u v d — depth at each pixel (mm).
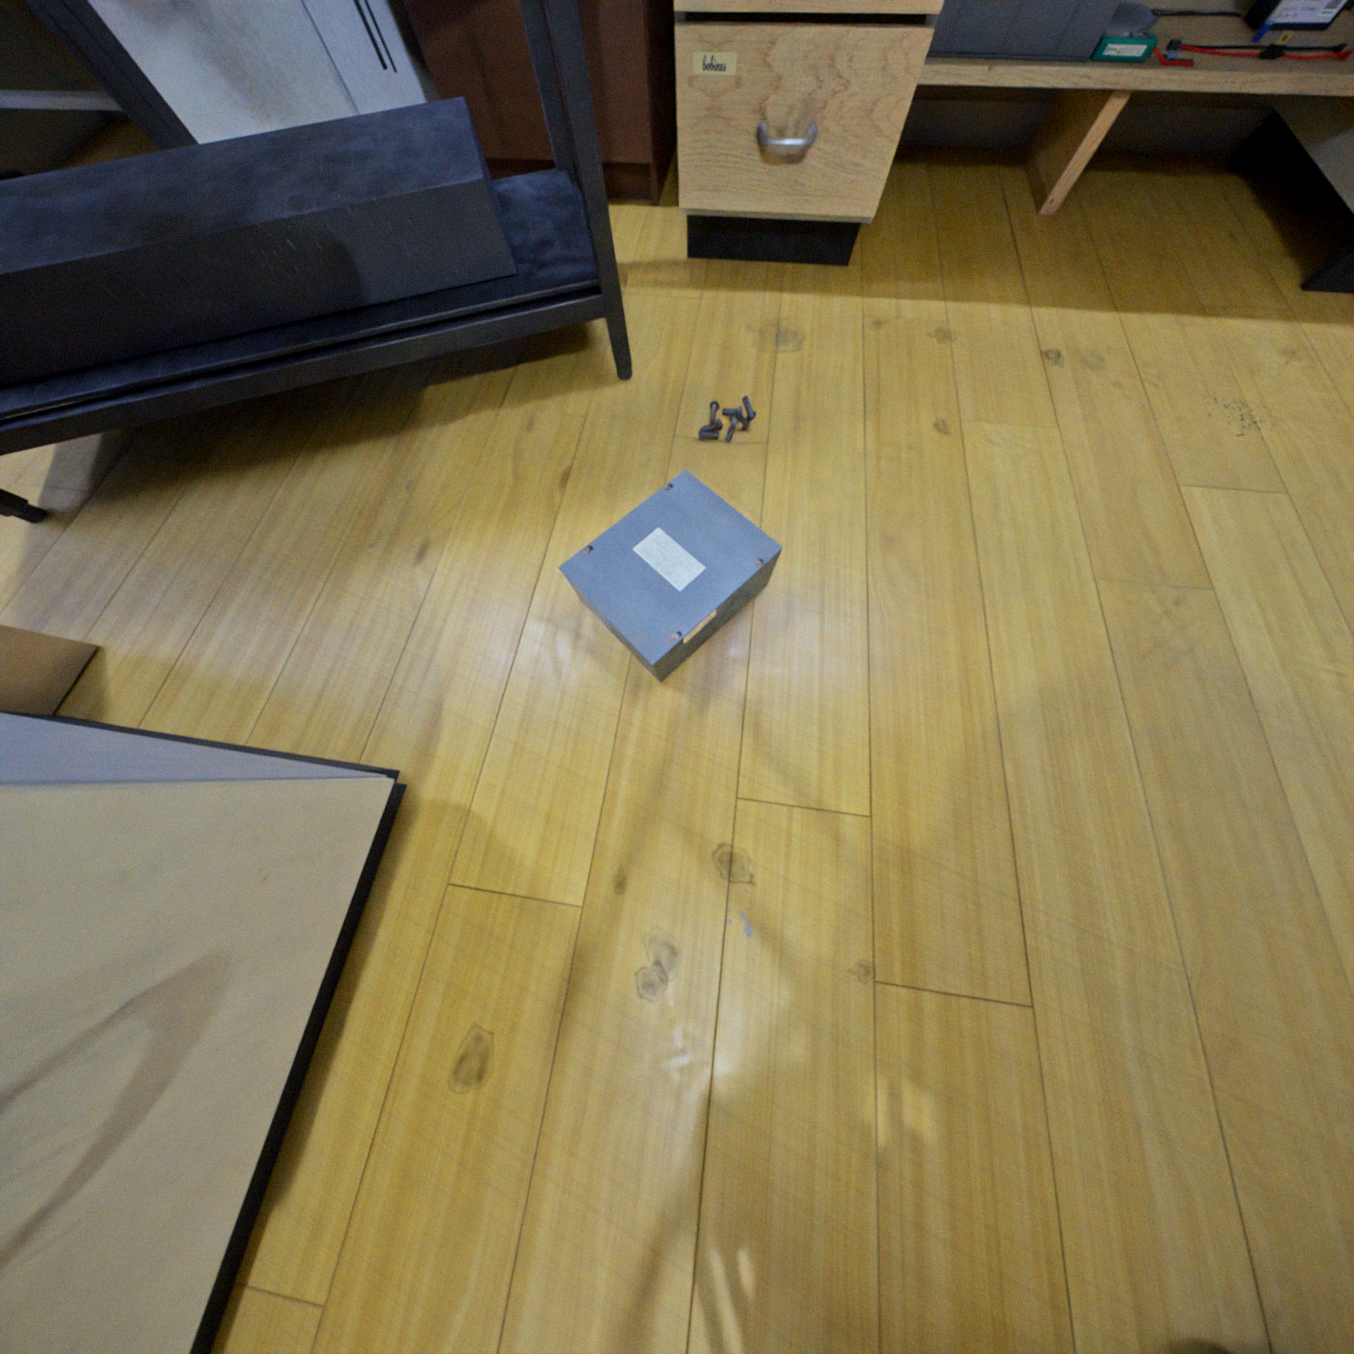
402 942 427
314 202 472
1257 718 487
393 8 700
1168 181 890
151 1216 237
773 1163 361
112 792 202
